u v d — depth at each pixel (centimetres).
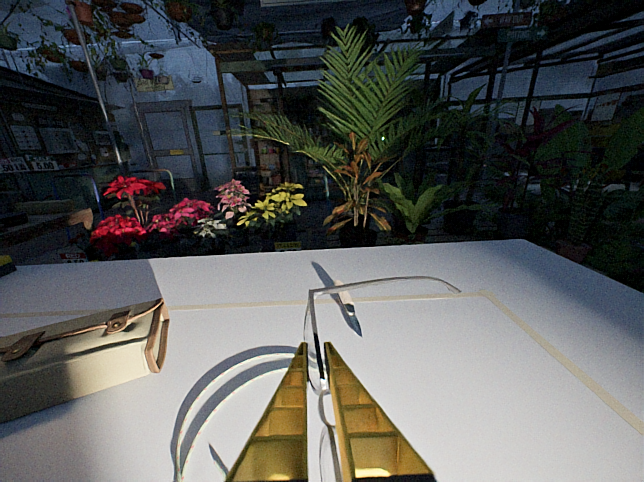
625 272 127.9
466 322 48.4
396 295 57.9
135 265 80.9
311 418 33.1
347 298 55.2
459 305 53.4
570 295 54.5
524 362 39.4
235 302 58.7
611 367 37.8
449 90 612.5
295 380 13.9
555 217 138.9
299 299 58.5
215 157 678.6
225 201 147.6
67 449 31.2
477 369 38.7
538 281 60.2
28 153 441.8
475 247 80.0
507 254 74.3
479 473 26.9
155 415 34.6
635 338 42.6
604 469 26.6
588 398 33.6
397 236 132.4
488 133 653.0
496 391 35.2
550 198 172.2
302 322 51.0
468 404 33.8
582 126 181.8
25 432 33.4
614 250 115.1
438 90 597.3
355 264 73.5
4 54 594.5
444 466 27.6
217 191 693.4
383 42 408.8
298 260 78.0
